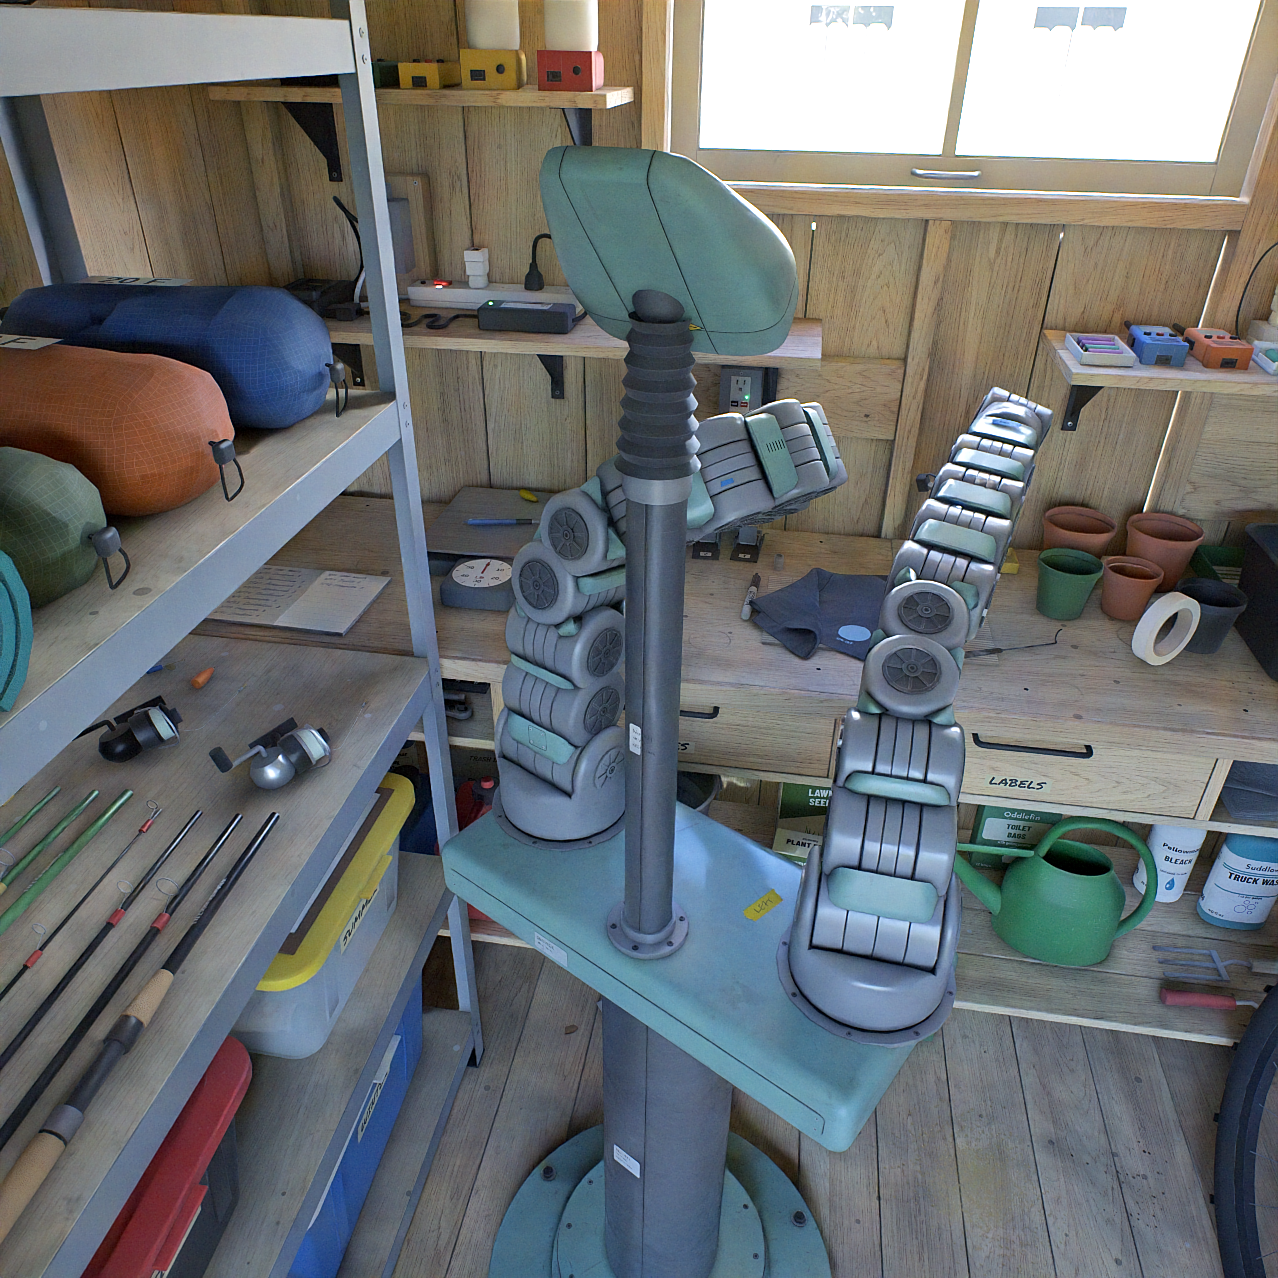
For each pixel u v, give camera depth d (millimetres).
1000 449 1210
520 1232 1598
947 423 1791
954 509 1128
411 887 1608
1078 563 1633
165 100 1484
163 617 798
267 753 1198
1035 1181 1726
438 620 1592
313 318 1107
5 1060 874
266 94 1442
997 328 1694
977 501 1132
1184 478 1725
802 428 1018
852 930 952
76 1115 818
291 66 910
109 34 677
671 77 1567
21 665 663
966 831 2155
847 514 1913
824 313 1728
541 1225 1608
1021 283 1651
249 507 941
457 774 2154
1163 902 1982
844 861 946
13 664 659
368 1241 1518
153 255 1491
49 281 1224
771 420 998
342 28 998
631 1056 1158
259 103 1667
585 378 1859
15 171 1156
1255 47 1426
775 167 1609
